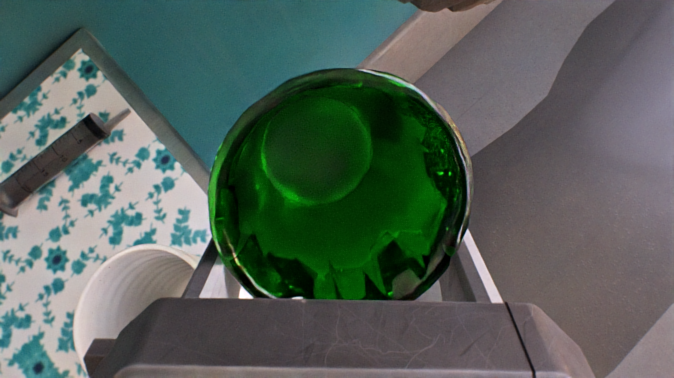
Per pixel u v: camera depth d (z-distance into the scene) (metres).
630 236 0.914
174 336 0.120
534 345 0.118
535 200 0.956
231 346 0.117
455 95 1.029
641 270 0.898
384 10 0.787
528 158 0.976
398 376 0.111
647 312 0.882
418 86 1.047
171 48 0.548
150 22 0.505
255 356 0.115
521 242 0.944
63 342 0.385
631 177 0.936
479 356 0.115
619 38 0.996
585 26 1.014
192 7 0.527
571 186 0.950
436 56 1.022
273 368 0.112
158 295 0.346
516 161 0.978
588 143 0.962
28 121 0.435
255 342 0.118
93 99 0.428
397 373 0.112
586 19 1.017
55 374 0.380
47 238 0.407
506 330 0.122
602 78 0.985
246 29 0.606
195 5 0.528
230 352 0.116
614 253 0.912
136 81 0.547
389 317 0.125
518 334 0.121
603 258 0.913
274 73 0.709
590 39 1.006
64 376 0.379
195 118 0.661
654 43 0.982
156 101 0.590
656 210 0.916
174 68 0.572
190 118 0.654
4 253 0.410
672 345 0.865
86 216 0.405
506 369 0.112
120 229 0.397
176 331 0.121
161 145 0.407
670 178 0.924
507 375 0.111
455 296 0.167
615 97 0.973
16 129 0.435
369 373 0.112
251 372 0.112
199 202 0.391
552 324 0.130
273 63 0.691
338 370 0.112
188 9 0.525
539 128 0.985
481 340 0.119
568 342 0.131
